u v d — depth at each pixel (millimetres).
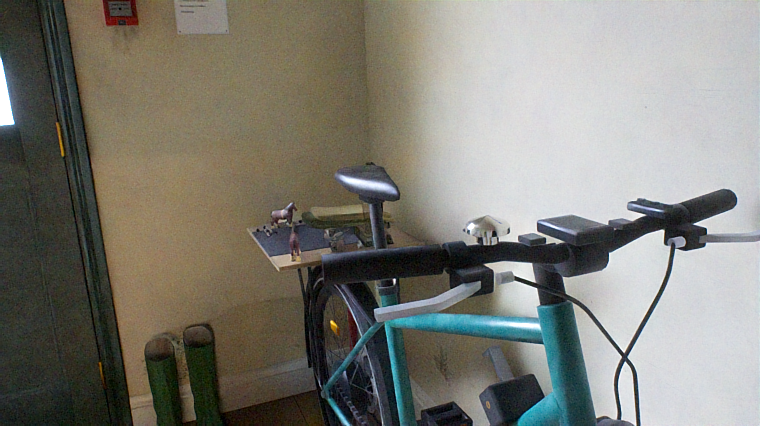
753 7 764
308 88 1977
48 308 1818
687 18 855
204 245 1958
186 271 1954
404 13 1710
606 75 1016
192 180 1896
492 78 1337
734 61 798
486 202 1431
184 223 1917
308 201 2067
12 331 1794
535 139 1221
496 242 612
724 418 886
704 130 854
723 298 861
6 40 1619
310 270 1545
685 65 869
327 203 2096
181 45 1795
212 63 1841
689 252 905
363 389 1456
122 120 1777
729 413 877
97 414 1944
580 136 1095
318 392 1875
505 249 617
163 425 1799
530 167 1249
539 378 1321
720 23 809
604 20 1003
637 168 979
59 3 1630
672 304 949
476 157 1446
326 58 1978
